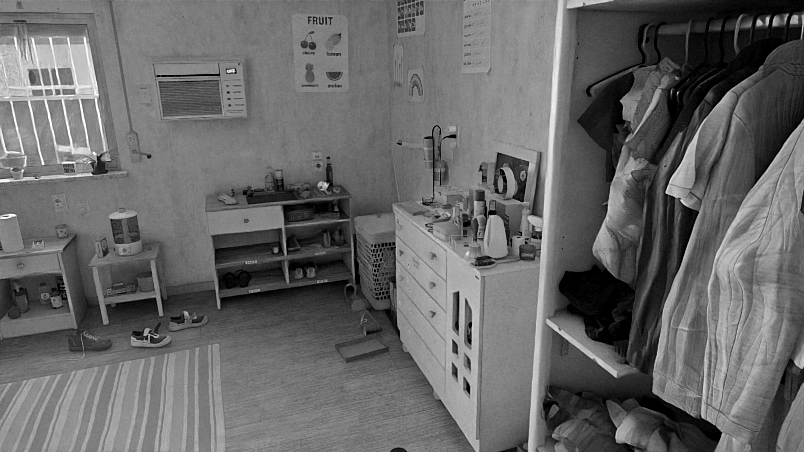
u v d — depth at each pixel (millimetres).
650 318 1069
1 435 2415
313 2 3668
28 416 2544
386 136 4107
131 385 2782
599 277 1393
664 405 1629
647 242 1052
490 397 2078
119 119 3473
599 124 1185
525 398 2141
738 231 856
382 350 3057
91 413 2556
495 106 2491
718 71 1001
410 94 3586
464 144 2861
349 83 3902
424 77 3312
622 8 1170
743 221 850
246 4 3534
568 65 1188
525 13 2169
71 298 3364
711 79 959
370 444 2327
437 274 2331
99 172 3451
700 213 931
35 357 3077
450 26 2868
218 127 3687
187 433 2407
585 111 1207
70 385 2791
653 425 1315
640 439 1267
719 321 903
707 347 929
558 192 1274
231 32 3550
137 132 3529
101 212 3590
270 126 3800
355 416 2514
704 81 961
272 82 3723
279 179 3827
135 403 2631
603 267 1425
